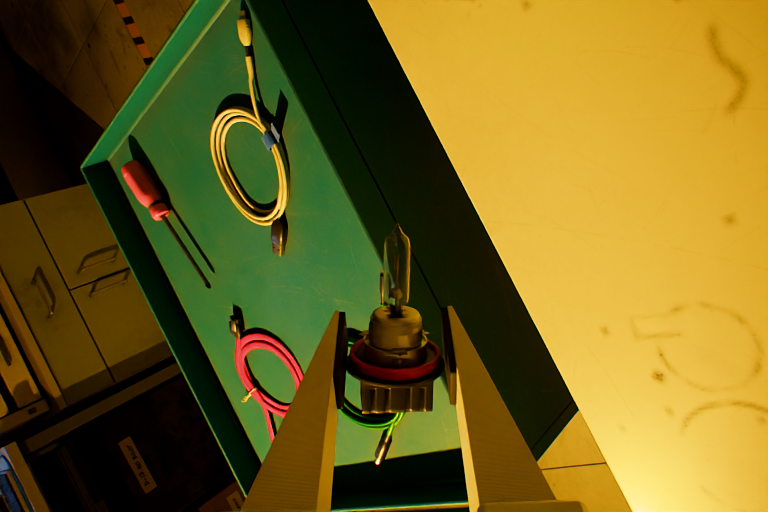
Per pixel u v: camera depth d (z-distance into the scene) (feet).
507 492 0.462
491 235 1.352
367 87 1.714
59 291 6.166
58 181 8.434
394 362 0.624
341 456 2.061
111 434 6.989
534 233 1.283
